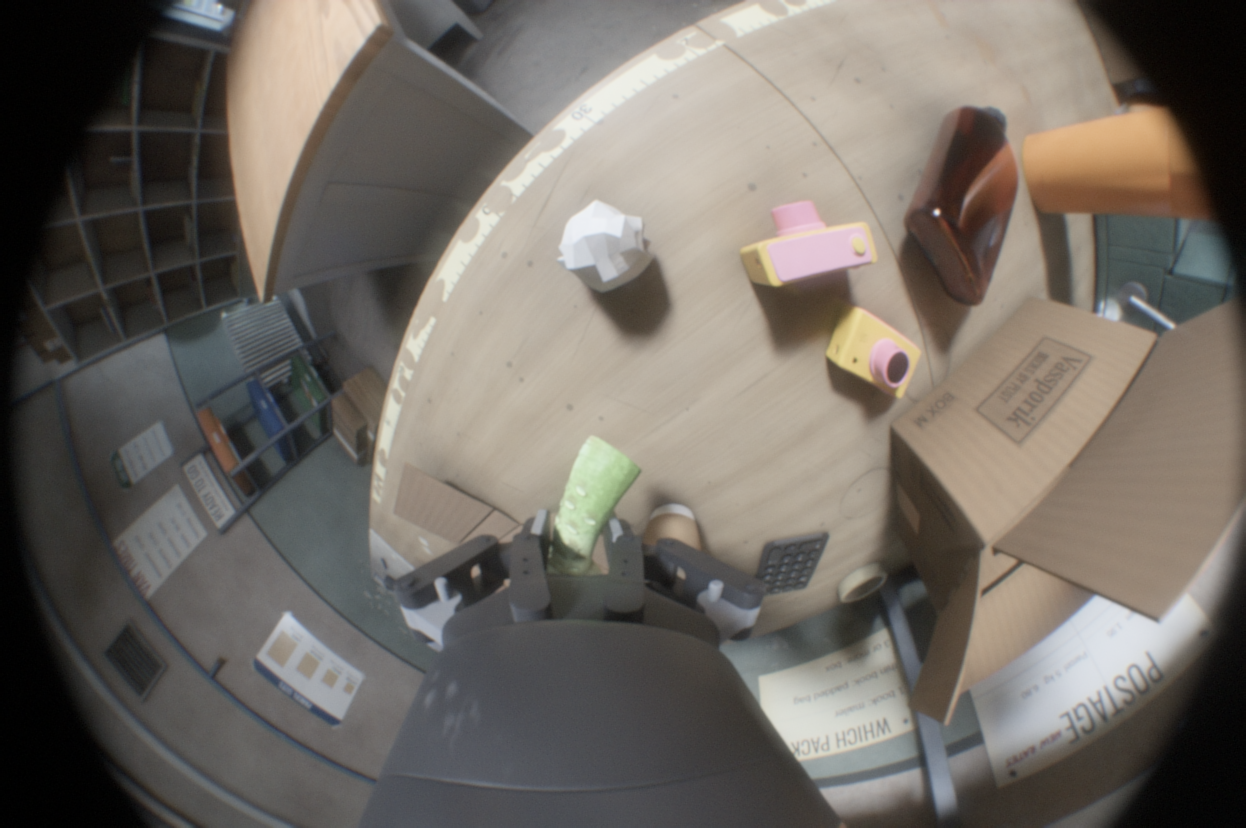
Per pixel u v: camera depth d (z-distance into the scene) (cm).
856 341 14.3
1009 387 8.2
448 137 26.5
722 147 11.3
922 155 6.0
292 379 94.8
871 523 25.9
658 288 17.5
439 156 30.4
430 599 6.7
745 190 12.8
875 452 21.0
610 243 12.3
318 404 97.8
